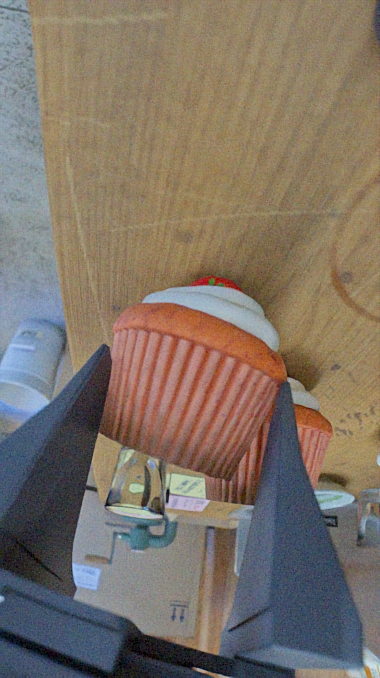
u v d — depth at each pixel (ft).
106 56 0.286
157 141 0.355
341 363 0.651
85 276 0.538
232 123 0.330
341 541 1.456
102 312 0.606
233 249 0.467
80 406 0.381
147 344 0.410
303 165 0.357
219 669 0.317
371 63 0.265
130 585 5.181
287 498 0.293
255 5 0.244
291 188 0.383
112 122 0.340
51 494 0.355
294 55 0.270
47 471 0.338
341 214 0.400
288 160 0.355
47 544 0.365
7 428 10.528
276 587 0.240
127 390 0.407
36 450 0.320
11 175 3.538
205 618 7.649
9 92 2.797
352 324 0.558
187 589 5.271
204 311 0.410
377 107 0.293
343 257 0.452
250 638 0.275
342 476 1.235
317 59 0.269
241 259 0.480
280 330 0.594
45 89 0.313
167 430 0.383
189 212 0.428
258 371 0.396
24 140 3.194
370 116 0.301
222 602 6.637
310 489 0.299
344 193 0.376
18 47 2.493
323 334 0.588
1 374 5.056
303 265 0.474
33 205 3.861
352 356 0.629
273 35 0.259
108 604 4.985
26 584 0.236
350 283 0.488
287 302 0.537
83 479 0.432
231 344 0.379
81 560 5.263
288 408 0.363
